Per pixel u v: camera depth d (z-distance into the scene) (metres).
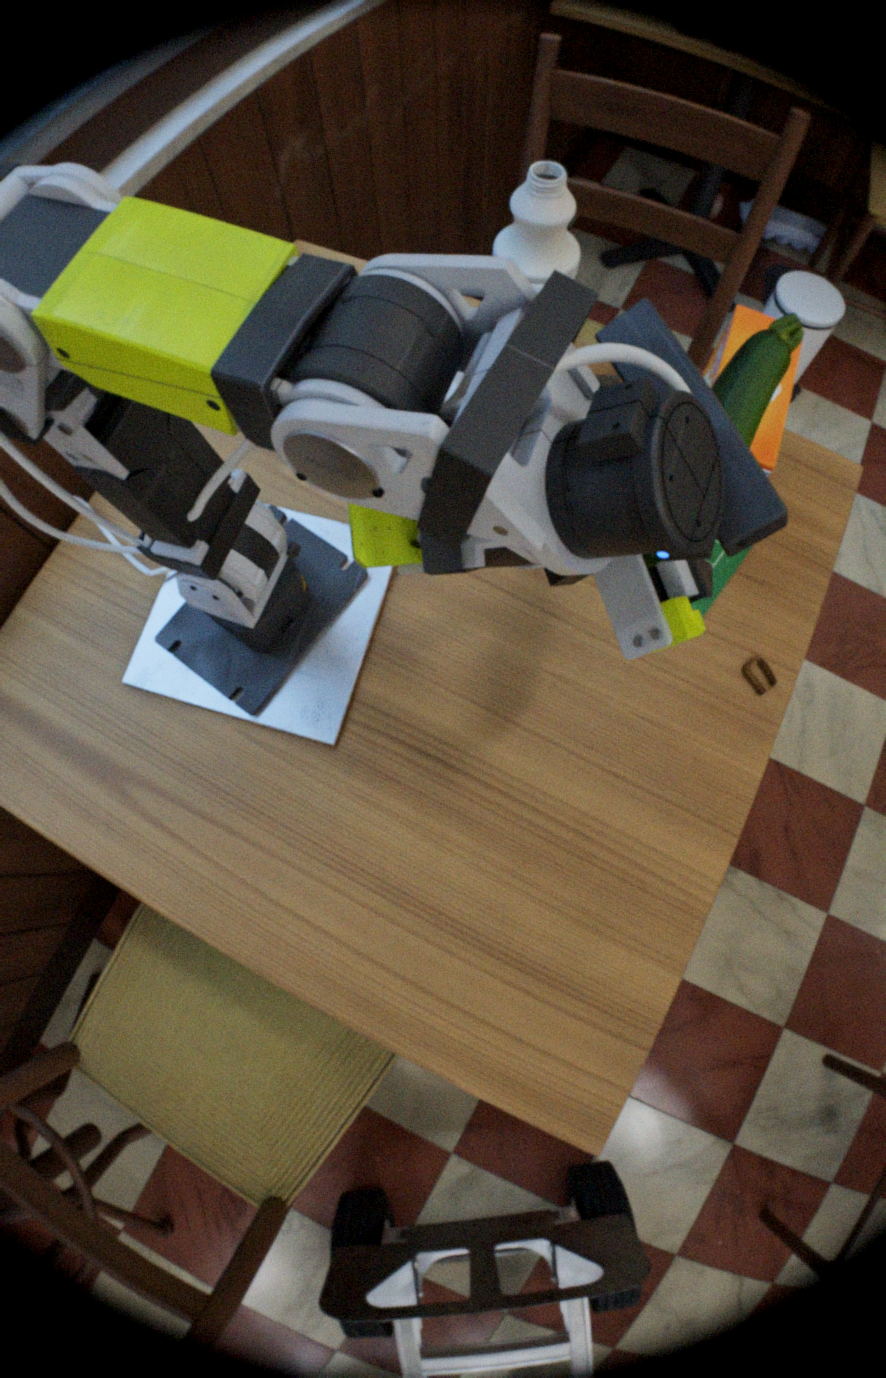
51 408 0.270
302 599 0.559
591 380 0.233
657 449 0.190
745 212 1.616
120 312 0.198
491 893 0.529
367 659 0.585
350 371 0.192
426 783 0.554
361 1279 0.745
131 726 0.572
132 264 0.203
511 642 0.588
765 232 1.636
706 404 0.257
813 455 0.639
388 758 0.561
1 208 0.207
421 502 0.217
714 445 0.220
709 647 0.584
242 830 0.546
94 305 0.197
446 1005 0.506
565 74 0.693
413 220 1.073
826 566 0.604
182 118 0.556
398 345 0.199
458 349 0.221
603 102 0.717
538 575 0.605
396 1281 0.813
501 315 0.215
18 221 0.205
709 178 1.416
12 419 0.270
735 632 0.587
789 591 0.598
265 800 0.552
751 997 1.167
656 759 0.557
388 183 0.939
